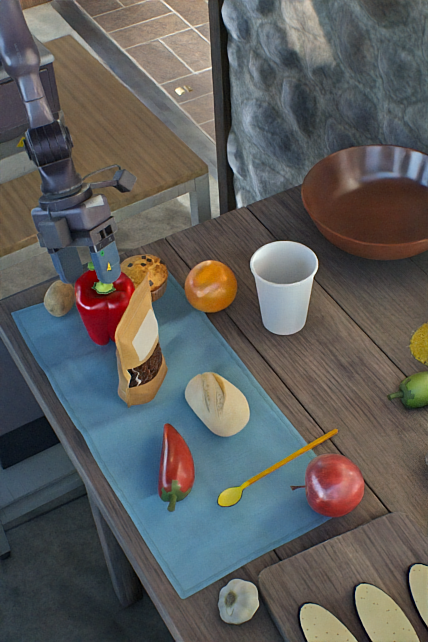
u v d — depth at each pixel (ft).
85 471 4.131
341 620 3.547
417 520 3.890
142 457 4.163
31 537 6.856
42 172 4.204
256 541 3.856
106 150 5.707
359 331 4.612
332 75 6.292
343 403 4.319
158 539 3.883
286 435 4.208
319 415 4.279
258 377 4.445
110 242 4.352
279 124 7.178
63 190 4.221
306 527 3.889
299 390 4.381
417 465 4.073
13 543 6.829
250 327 4.663
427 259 4.931
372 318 4.667
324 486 3.749
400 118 5.802
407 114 5.706
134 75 10.881
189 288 4.623
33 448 6.673
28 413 6.550
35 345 4.642
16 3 4.072
